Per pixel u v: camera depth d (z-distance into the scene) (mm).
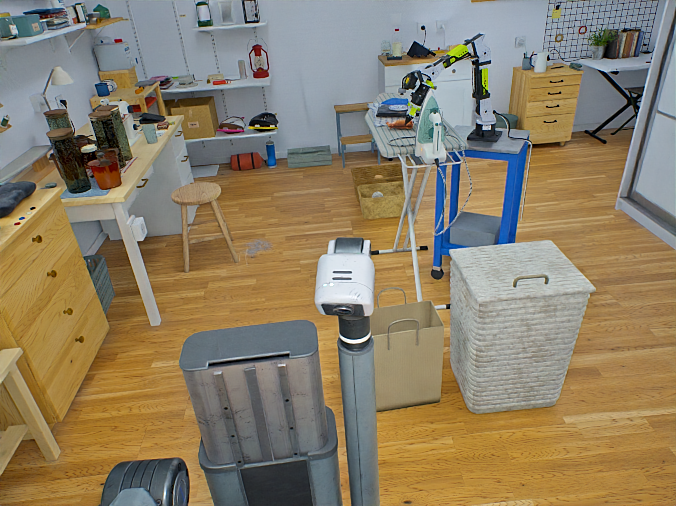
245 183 4263
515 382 1889
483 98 2325
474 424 1939
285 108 4542
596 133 4773
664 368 2131
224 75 4361
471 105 4258
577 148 4462
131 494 595
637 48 4358
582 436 1864
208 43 4225
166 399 2159
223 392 718
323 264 579
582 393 2040
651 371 2121
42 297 1953
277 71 4378
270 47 4277
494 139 2374
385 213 3501
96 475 1855
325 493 859
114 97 3489
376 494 863
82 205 2257
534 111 4318
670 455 1777
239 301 2756
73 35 3377
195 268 3094
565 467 1759
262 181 4278
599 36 4446
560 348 1818
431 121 1942
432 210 3580
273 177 4342
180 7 4077
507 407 1970
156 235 3508
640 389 2041
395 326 2019
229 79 4158
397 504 1678
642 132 3140
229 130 4229
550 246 1926
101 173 2254
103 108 2517
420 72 2203
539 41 4425
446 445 1865
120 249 3373
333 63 4381
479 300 1665
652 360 2175
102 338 2429
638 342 2277
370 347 697
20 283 1822
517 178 2608
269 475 818
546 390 1934
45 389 1919
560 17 4341
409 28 4287
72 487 1820
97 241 3395
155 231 3492
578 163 4159
